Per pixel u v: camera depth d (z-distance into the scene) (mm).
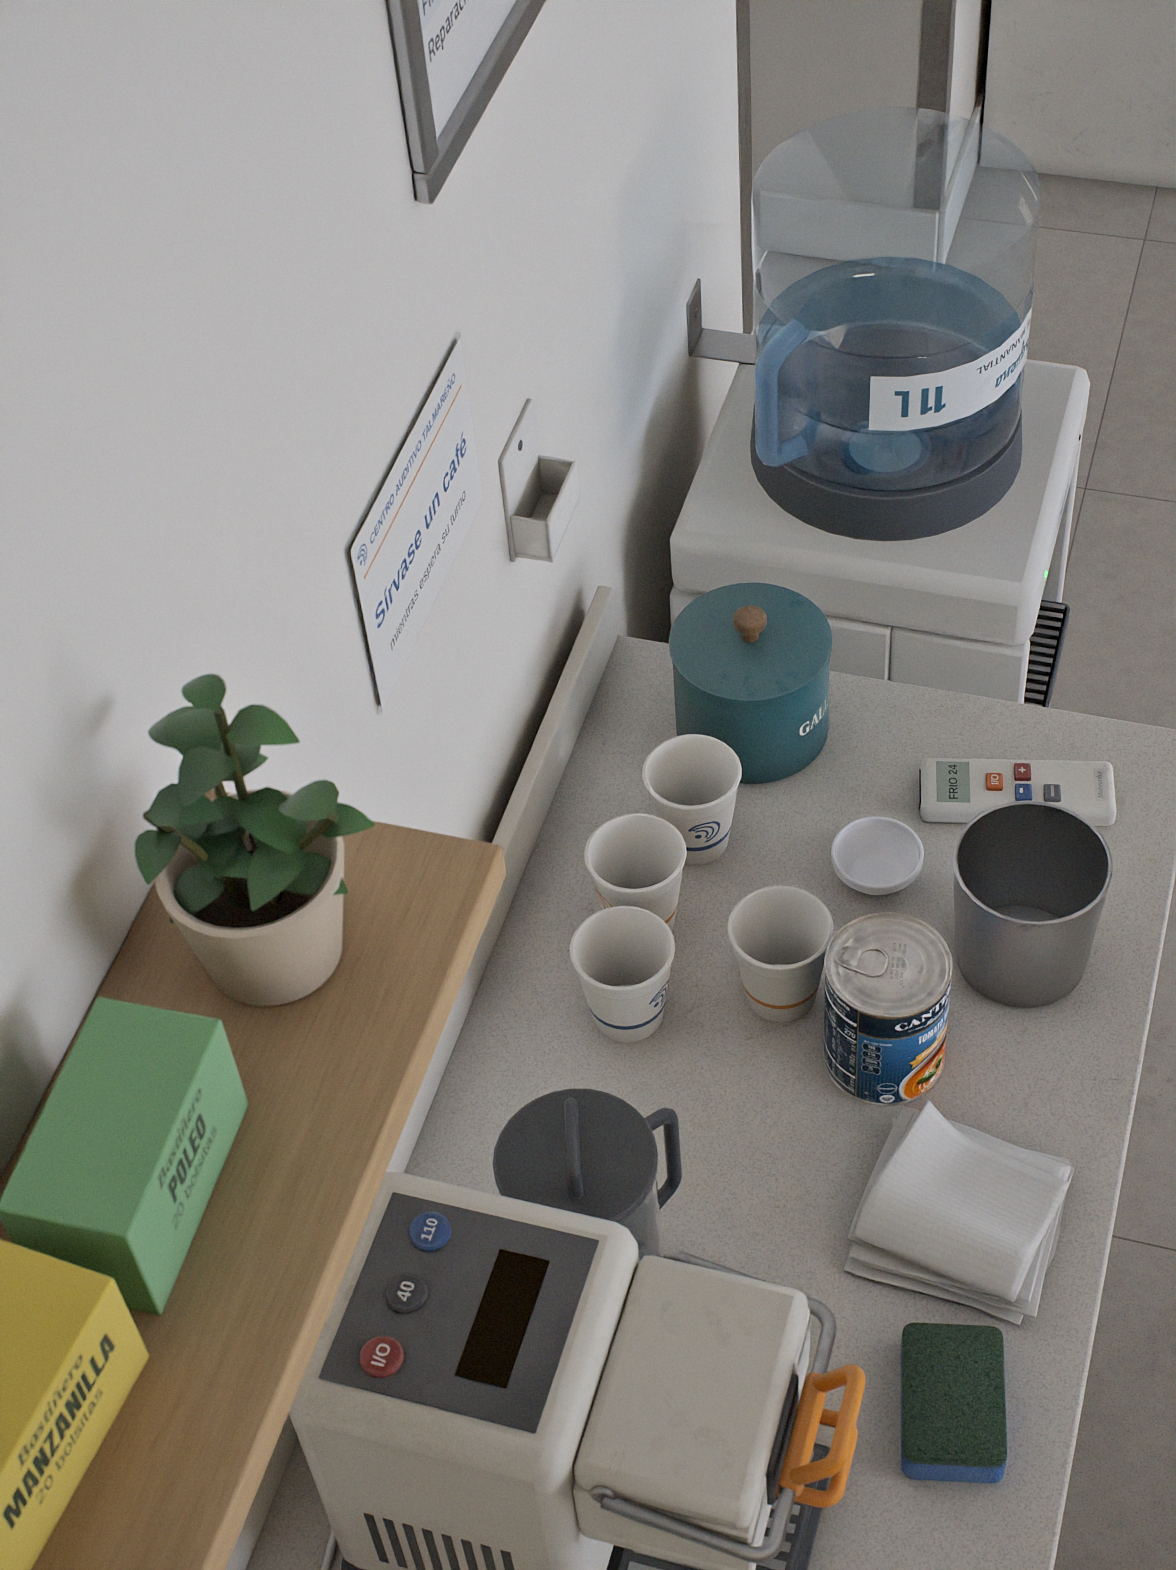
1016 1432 1490
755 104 3572
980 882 1724
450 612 1606
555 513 1692
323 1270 1052
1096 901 1615
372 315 1362
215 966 1119
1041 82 3723
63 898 1109
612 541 2008
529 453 1707
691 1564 1287
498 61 1460
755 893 1681
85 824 1117
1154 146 3750
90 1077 1042
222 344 1169
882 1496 1468
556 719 1835
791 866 1800
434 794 1646
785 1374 1272
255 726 1050
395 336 1405
